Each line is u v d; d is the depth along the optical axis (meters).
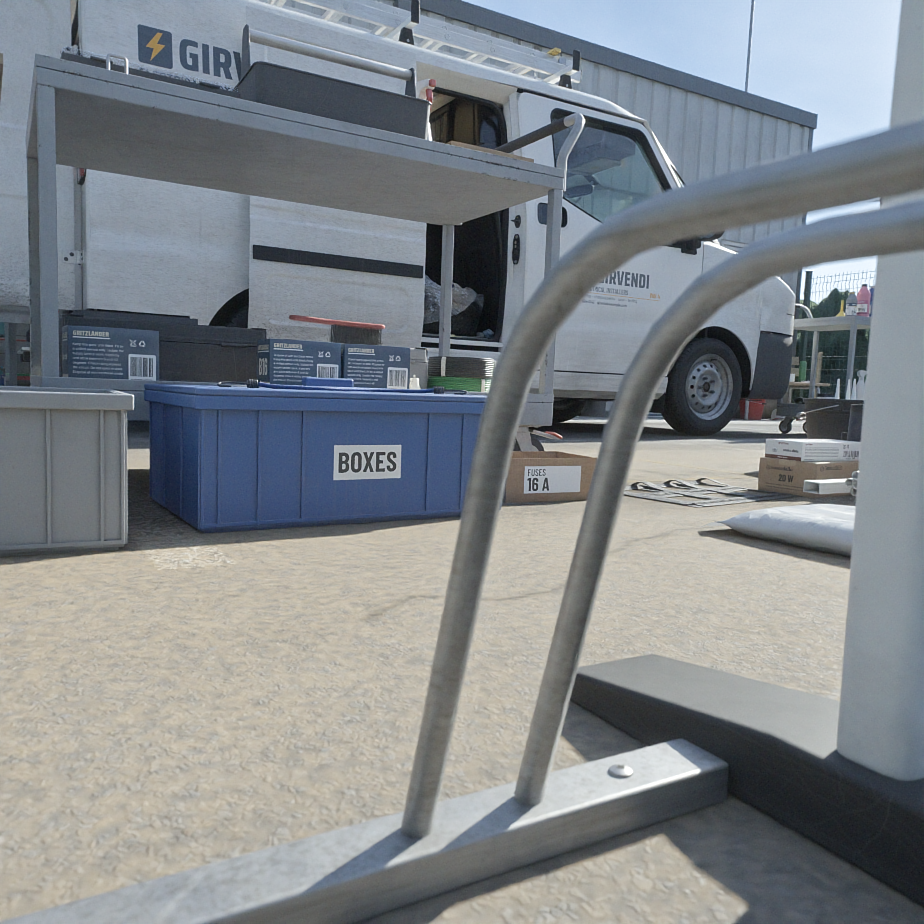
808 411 2.772
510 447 0.324
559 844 0.418
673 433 5.199
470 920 0.367
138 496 1.617
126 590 0.908
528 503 1.724
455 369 2.126
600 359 4.458
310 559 1.100
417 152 1.830
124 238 3.171
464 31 4.193
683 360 4.799
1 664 0.667
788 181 0.196
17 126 3.124
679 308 0.318
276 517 1.309
